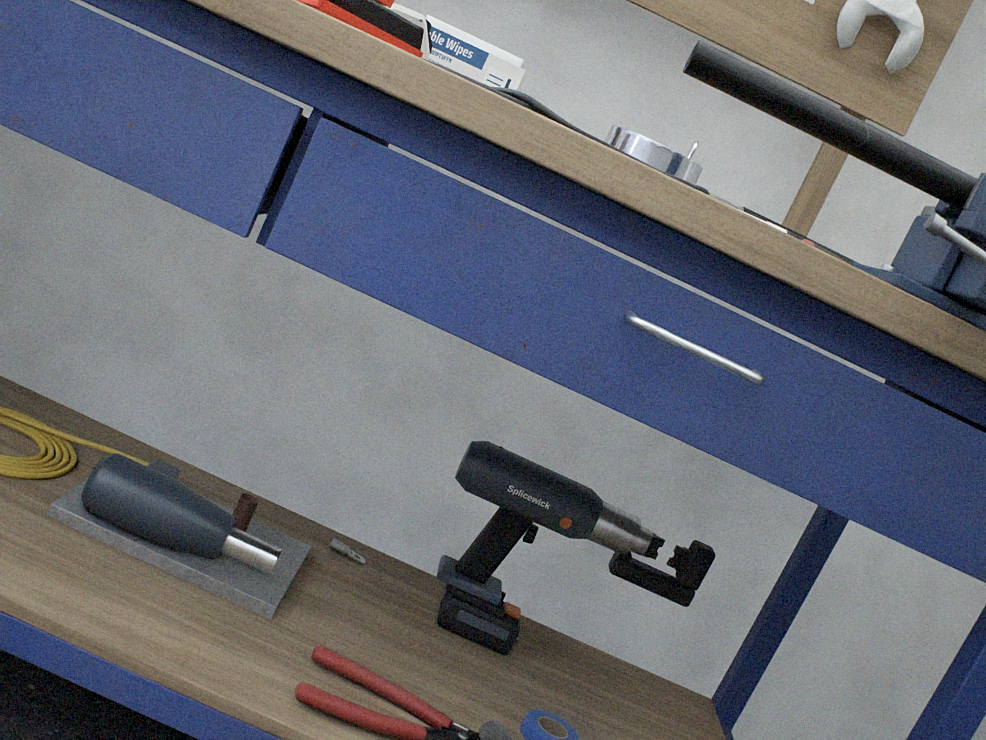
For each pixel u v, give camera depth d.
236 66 0.970
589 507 1.435
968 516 1.009
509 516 1.454
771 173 1.626
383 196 0.972
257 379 1.701
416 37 1.022
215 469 1.728
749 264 0.945
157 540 1.265
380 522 1.737
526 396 1.696
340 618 1.359
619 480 1.715
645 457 1.708
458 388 1.696
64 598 1.112
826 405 0.994
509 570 1.746
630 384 0.995
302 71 0.969
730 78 0.925
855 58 1.510
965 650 1.071
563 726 1.308
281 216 0.977
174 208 1.660
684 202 0.936
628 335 0.987
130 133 0.967
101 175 1.655
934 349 0.952
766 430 0.999
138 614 1.150
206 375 1.701
